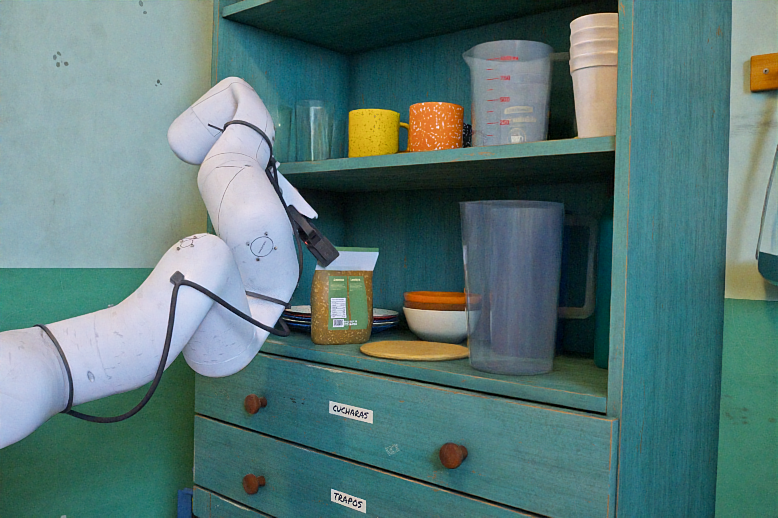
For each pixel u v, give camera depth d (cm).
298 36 144.5
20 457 145.2
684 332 94.6
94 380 69.1
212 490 129.4
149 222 165.4
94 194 155.5
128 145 161.0
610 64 88.7
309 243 115.8
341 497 107.6
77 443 154.0
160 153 166.9
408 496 99.1
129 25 160.1
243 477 123.4
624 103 81.1
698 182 96.8
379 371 105.4
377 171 112.6
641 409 85.1
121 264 160.6
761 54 103.1
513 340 129.6
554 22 124.5
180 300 69.8
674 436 93.2
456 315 122.7
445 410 95.0
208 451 130.3
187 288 70.3
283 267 86.7
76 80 151.7
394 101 148.8
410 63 146.0
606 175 108.6
